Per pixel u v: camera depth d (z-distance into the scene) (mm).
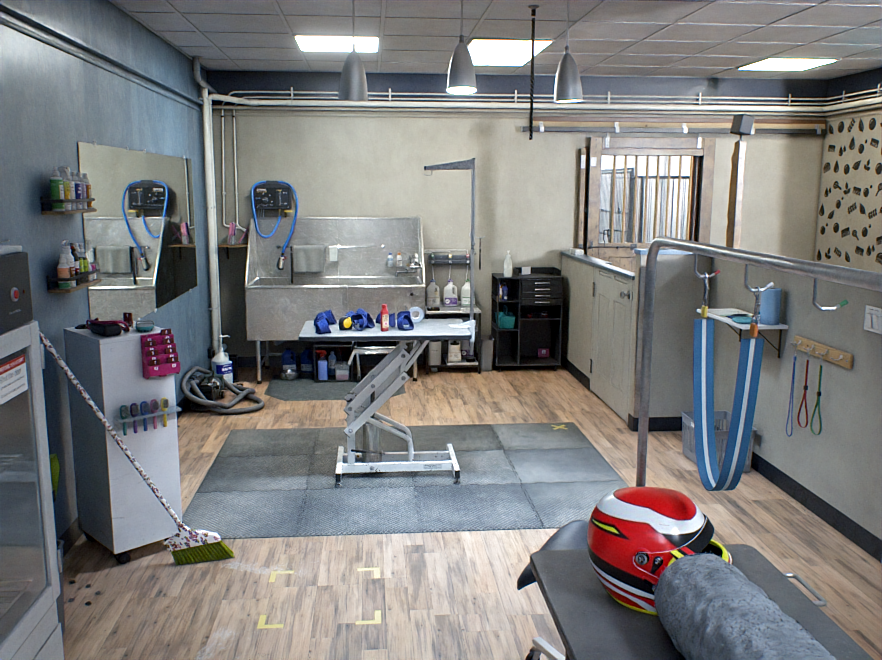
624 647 1676
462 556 3798
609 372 6318
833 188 7707
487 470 4921
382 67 7121
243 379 7256
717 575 1574
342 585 3518
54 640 2102
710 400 1789
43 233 3608
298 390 6831
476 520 4183
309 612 3295
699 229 7829
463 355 7675
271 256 7555
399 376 4661
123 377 3585
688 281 5600
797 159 7877
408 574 3620
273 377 7303
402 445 5390
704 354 1785
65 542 3813
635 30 5402
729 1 4551
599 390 6600
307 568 3674
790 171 7891
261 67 7145
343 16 4972
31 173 3487
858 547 3907
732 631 1419
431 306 7640
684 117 7713
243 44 5985
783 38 5674
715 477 1757
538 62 6805
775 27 5285
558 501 4439
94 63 4275
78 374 3709
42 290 3590
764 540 3981
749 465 4918
